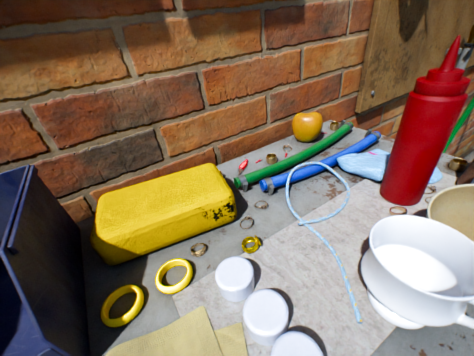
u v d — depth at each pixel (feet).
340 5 1.644
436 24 2.317
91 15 0.973
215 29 1.263
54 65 0.980
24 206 0.733
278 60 1.570
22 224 0.672
